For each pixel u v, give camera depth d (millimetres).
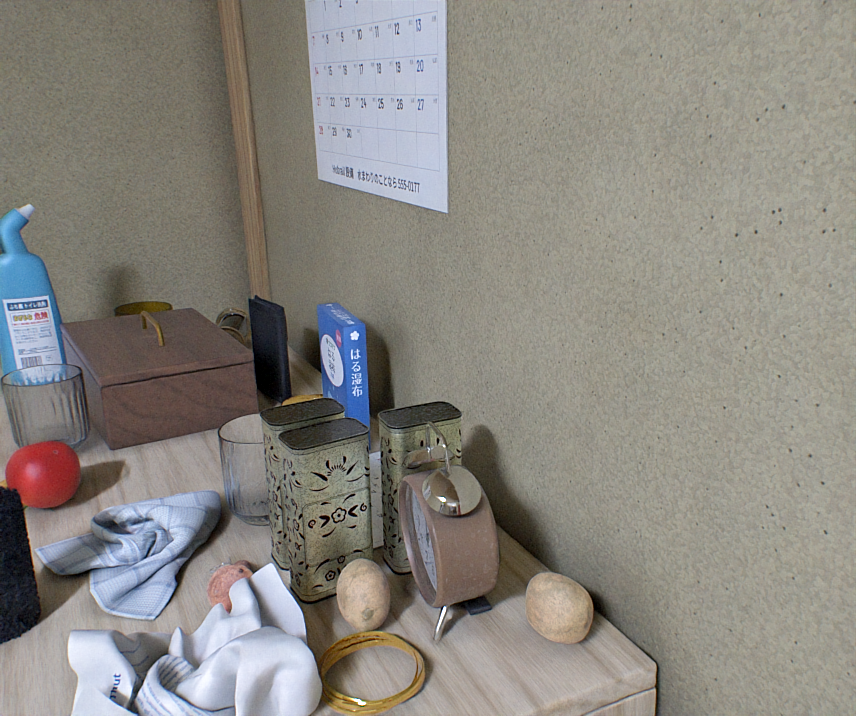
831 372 431
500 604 646
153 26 1301
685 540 550
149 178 1355
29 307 1108
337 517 641
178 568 692
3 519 599
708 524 528
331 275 1107
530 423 702
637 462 580
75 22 1258
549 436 678
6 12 1221
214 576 640
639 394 566
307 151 1109
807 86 420
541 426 686
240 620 565
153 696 508
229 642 517
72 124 1289
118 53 1291
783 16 427
